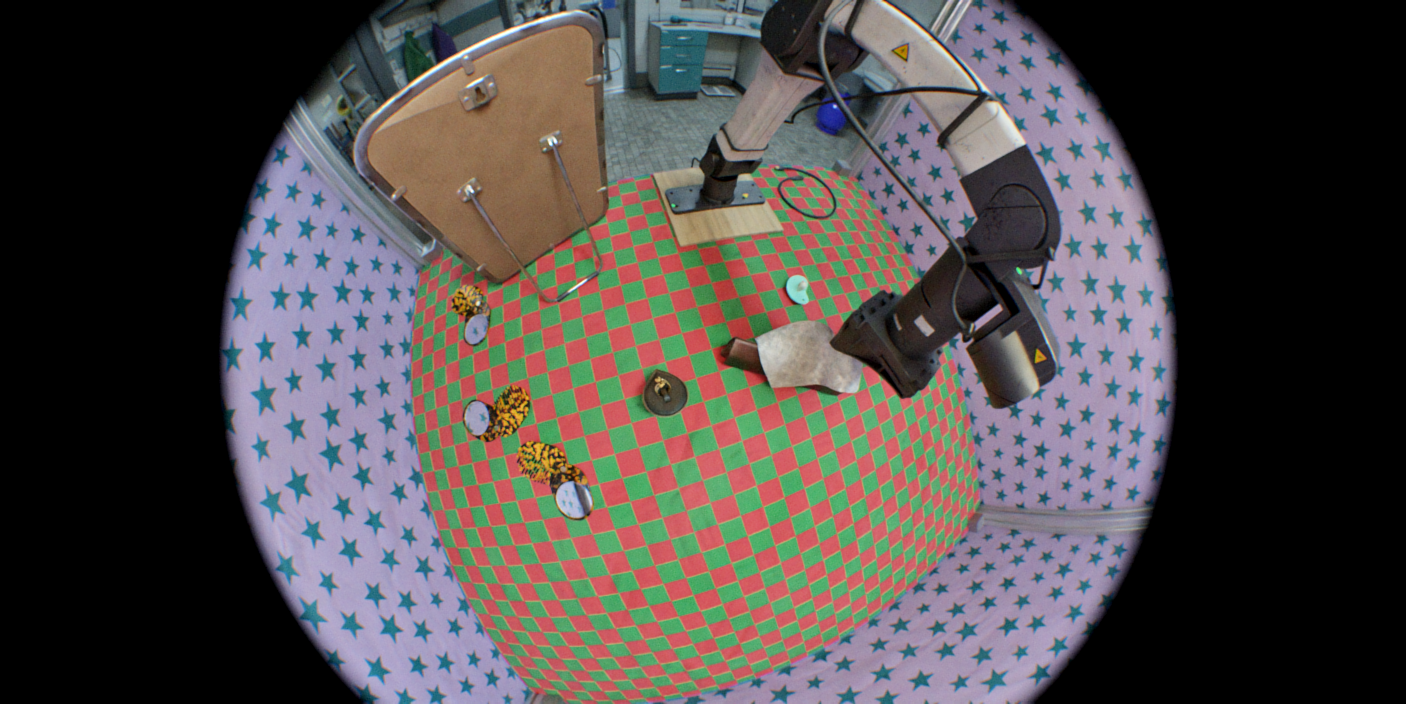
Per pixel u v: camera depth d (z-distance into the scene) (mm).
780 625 312
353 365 194
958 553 336
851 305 472
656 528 345
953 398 456
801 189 542
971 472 417
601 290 424
